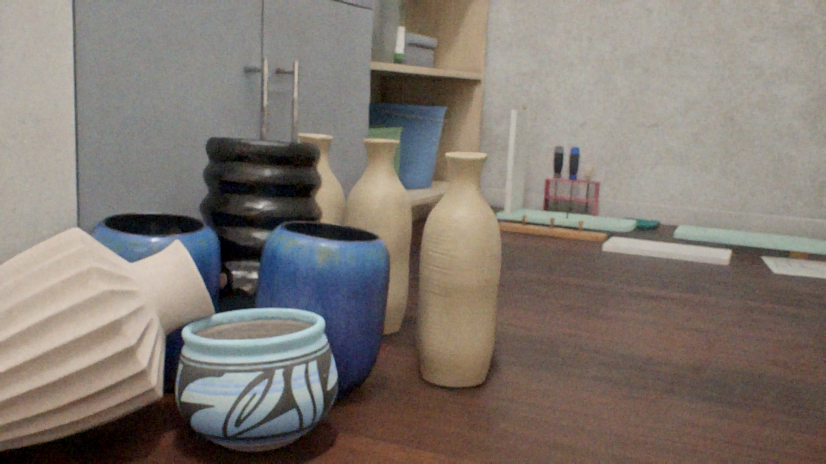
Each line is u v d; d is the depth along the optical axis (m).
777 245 2.146
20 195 0.953
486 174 2.855
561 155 2.622
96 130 1.075
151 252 0.957
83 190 1.067
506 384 1.106
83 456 0.838
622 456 0.900
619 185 2.682
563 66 2.699
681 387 1.128
